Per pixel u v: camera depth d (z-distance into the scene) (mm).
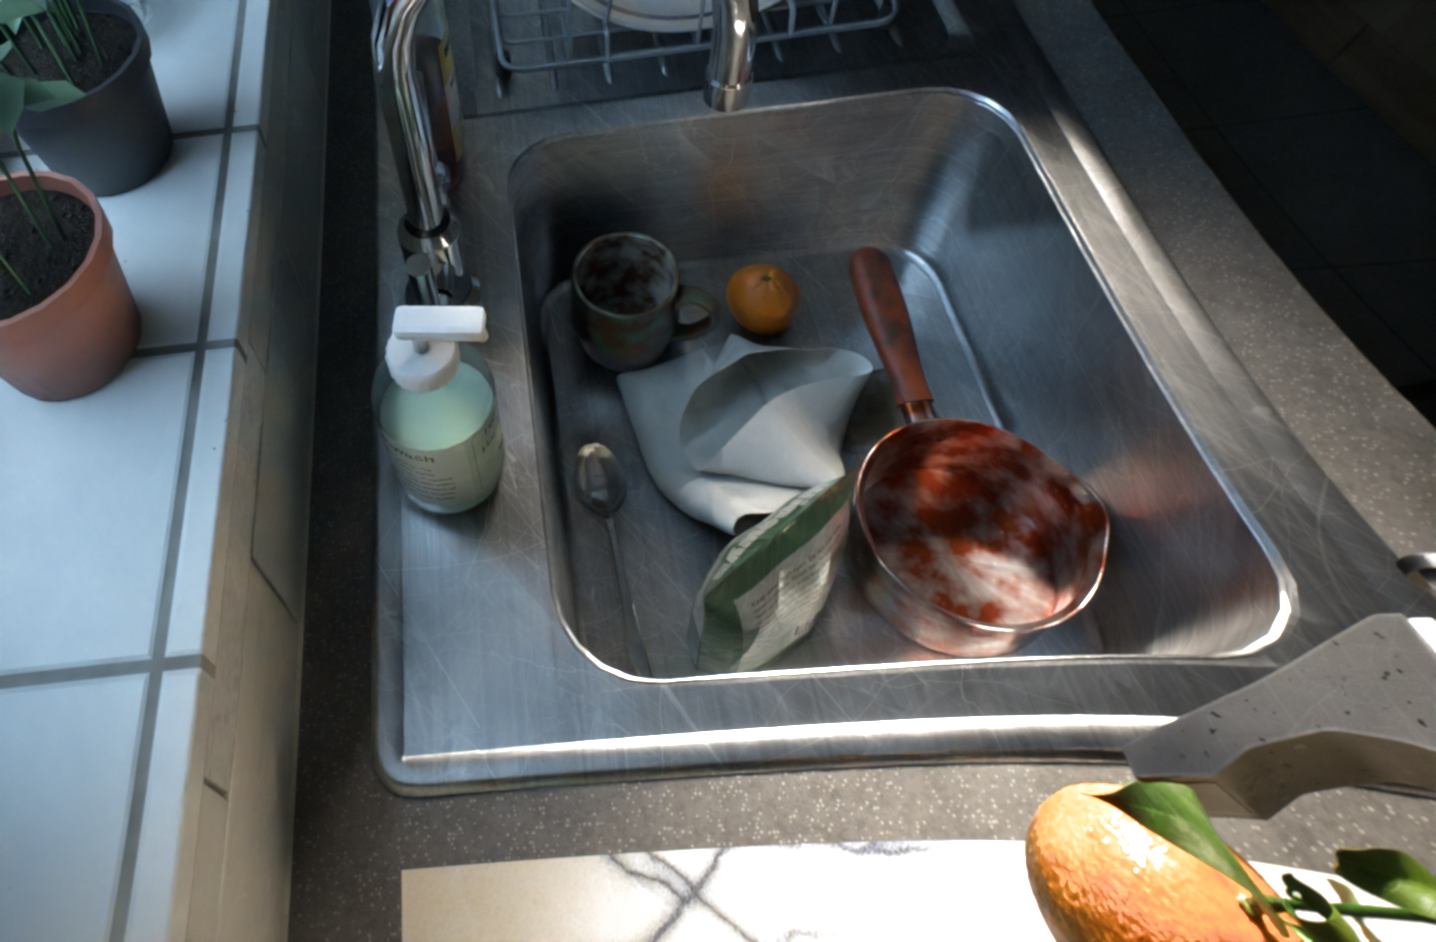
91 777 393
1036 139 725
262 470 529
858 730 513
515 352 668
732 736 517
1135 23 2026
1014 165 739
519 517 599
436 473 556
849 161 816
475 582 579
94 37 521
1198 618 593
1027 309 735
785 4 810
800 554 609
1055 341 704
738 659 649
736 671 669
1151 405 616
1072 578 670
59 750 400
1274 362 610
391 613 572
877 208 858
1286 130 1831
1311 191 1752
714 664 670
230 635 452
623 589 722
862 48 808
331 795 525
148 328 518
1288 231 1711
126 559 444
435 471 554
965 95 760
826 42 817
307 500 622
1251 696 344
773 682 530
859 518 672
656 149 797
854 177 830
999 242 766
